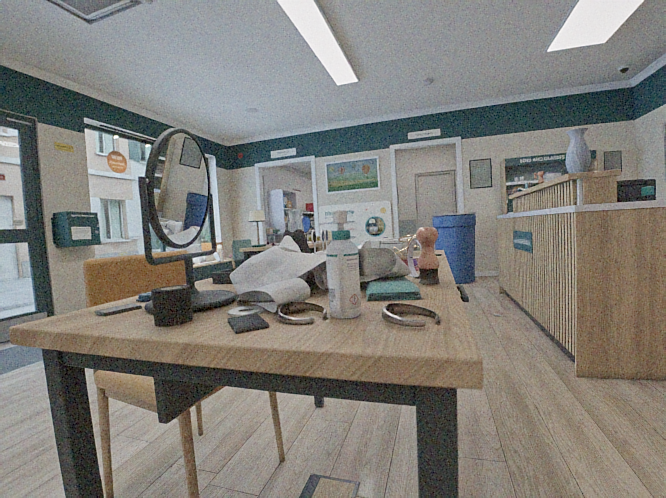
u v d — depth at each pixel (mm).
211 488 1081
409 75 3898
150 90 3832
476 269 5074
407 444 1257
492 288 4077
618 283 1587
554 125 4602
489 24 2917
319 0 2502
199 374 400
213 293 565
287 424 1444
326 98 4461
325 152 5675
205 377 398
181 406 500
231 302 561
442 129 5072
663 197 3824
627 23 2919
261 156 6054
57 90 3336
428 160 7420
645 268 1547
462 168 5027
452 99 4735
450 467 310
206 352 351
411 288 510
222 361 345
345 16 2720
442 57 3497
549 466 1076
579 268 1637
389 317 374
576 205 1616
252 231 6227
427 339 322
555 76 4068
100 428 1009
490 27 2965
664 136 3723
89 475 508
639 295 1562
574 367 1788
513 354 2035
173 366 412
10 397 1792
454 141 5021
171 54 3106
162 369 418
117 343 392
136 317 487
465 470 1096
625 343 1595
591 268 1620
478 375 268
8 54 2813
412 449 1226
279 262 609
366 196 5515
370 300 508
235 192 6278
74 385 497
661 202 1503
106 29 2633
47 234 3221
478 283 4469
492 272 4996
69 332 421
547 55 3520
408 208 7635
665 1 2588
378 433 1339
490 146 4883
